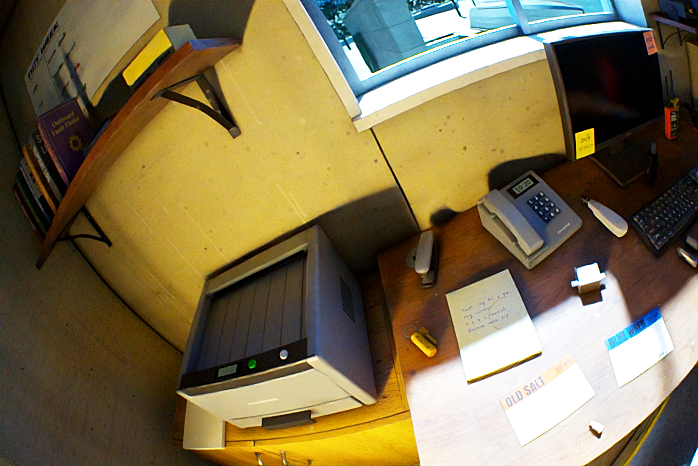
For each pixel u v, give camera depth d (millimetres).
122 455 501
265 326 615
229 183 710
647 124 516
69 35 329
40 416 259
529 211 642
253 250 831
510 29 700
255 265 761
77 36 348
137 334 900
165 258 811
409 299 698
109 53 432
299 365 473
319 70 588
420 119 674
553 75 502
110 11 357
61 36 313
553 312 492
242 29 505
